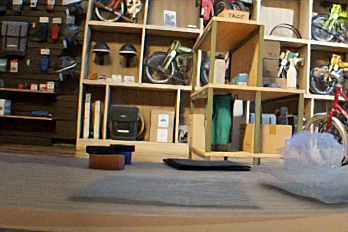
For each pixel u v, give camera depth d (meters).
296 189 0.657
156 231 0.407
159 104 5.395
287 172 0.930
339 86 3.623
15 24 4.605
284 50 5.651
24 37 4.686
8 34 4.577
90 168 0.761
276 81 3.393
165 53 5.193
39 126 4.823
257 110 3.030
